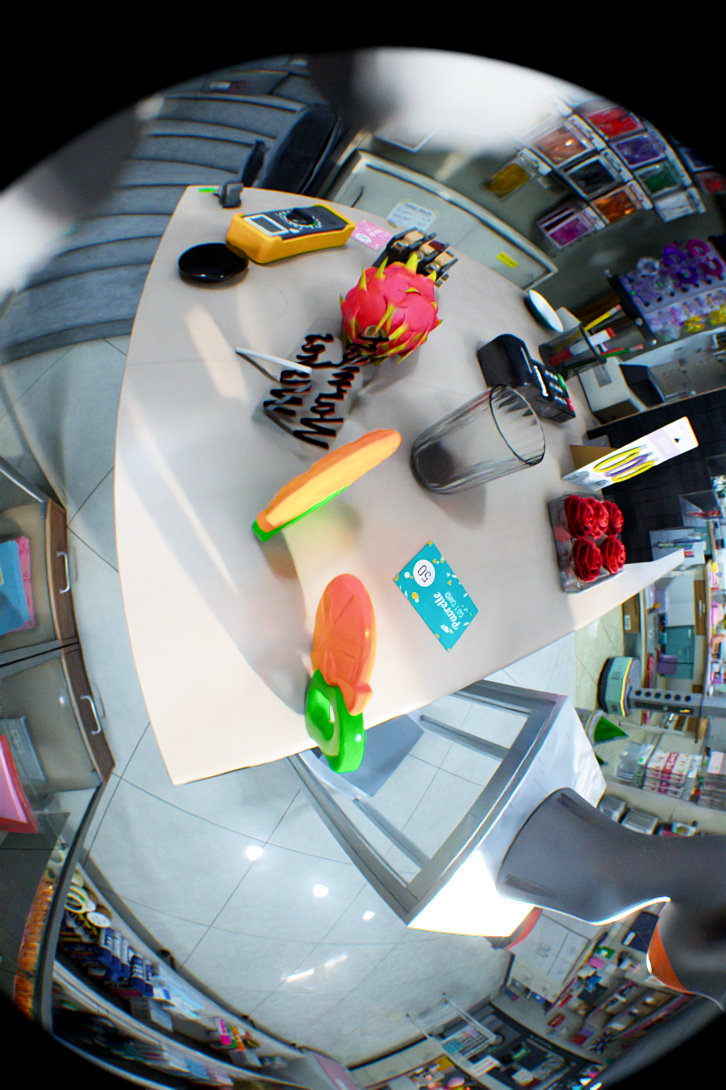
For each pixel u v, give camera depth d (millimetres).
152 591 178
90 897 486
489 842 367
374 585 254
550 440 406
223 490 201
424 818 1372
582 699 2129
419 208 555
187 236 164
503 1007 1760
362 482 253
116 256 545
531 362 307
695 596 1876
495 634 320
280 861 1027
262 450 214
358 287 200
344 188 456
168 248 158
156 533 180
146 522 176
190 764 181
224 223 181
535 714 477
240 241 181
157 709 175
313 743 226
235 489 205
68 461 738
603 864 287
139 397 169
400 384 277
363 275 187
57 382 671
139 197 361
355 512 249
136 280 661
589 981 1065
